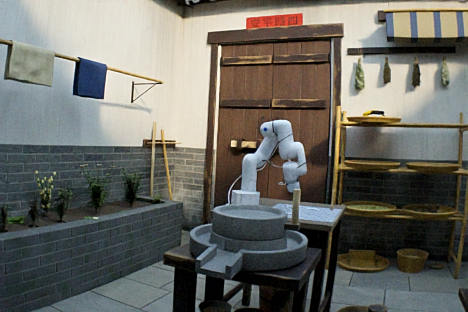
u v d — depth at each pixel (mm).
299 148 1882
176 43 4312
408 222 3076
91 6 3099
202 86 4230
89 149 3121
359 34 3452
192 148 4225
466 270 2541
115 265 2565
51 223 2394
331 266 2015
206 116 4175
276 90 3825
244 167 2024
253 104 3900
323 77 3603
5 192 2382
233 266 1184
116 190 3428
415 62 3127
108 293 2315
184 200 4218
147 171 3855
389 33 3098
